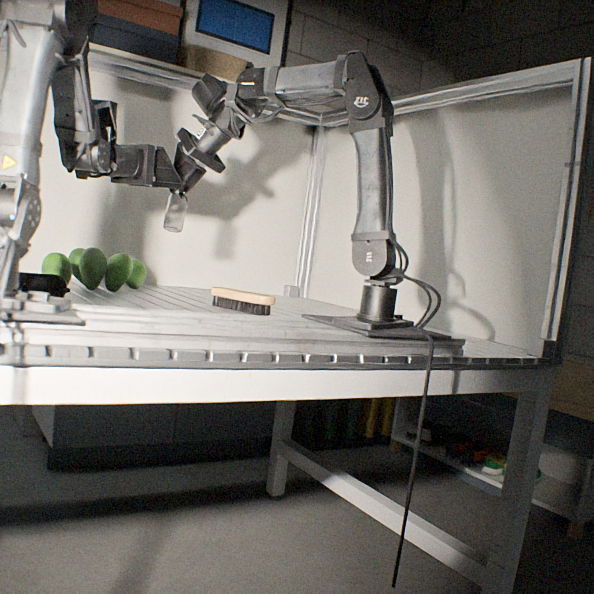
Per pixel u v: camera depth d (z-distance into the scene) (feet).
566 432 6.599
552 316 3.921
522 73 4.186
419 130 5.281
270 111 6.083
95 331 2.303
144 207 5.653
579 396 6.628
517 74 4.224
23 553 4.792
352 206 6.059
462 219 4.795
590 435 6.345
